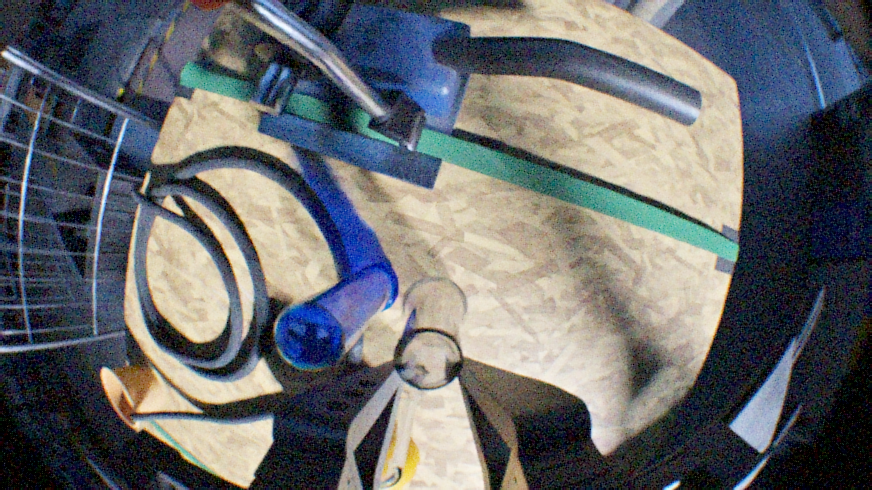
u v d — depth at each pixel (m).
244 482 0.151
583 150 0.193
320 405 0.056
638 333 0.163
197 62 0.239
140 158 0.803
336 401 0.059
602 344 0.166
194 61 0.240
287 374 0.178
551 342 0.170
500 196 0.192
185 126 0.225
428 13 0.224
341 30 0.169
